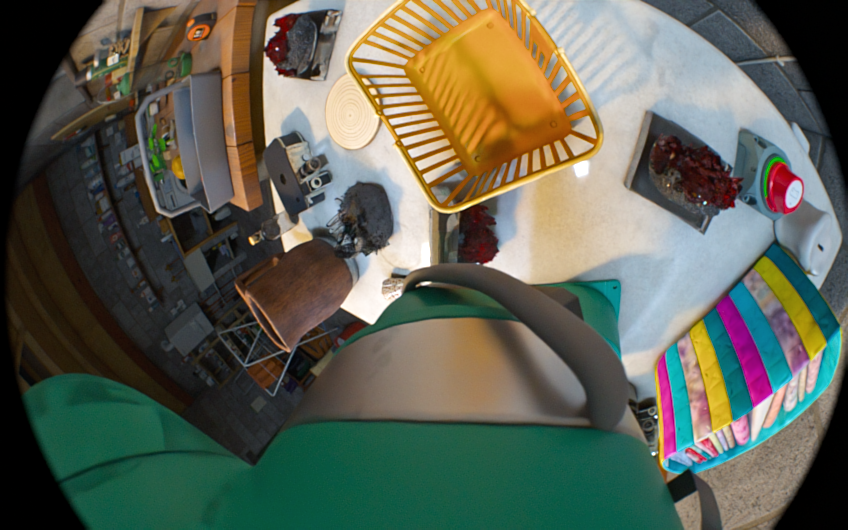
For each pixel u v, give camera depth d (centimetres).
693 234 14.9
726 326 12.5
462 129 21.4
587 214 20.6
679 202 11.9
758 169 5.3
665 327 21.3
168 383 215.6
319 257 34.2
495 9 12.6
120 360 129.8
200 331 254.6
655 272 19.3
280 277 30.3
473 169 23.1
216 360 320.4
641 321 22.9
